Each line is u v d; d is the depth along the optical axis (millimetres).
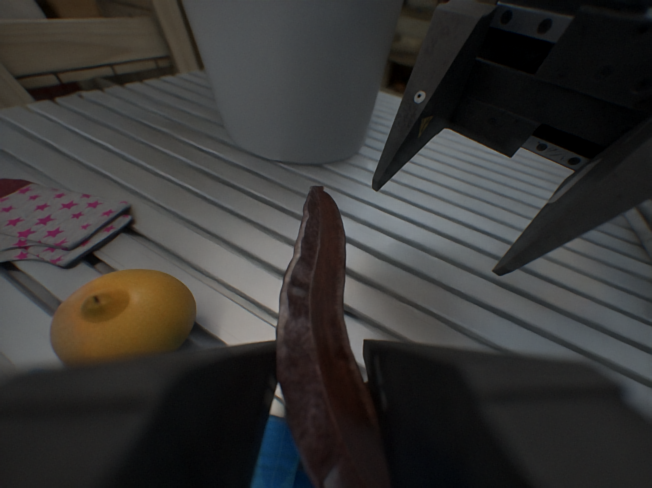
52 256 177
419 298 199
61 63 418
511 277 229
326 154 309
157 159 283
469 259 238
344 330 103
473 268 231
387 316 184
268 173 293
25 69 387
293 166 310
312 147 292
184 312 127
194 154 300
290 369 93
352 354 97
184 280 183
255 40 200
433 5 2525
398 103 546
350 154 340
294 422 84
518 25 108
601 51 91
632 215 322
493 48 125
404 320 184
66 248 181
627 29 84
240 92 244
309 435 85
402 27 2765
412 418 51
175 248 201
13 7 447
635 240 298
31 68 392
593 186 86
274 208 268
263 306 178
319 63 216
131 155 281
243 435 58
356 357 161
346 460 85
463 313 195
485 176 361
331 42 206
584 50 94
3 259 173
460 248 247
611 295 230
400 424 59
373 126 435
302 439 83
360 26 207
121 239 200
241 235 220
